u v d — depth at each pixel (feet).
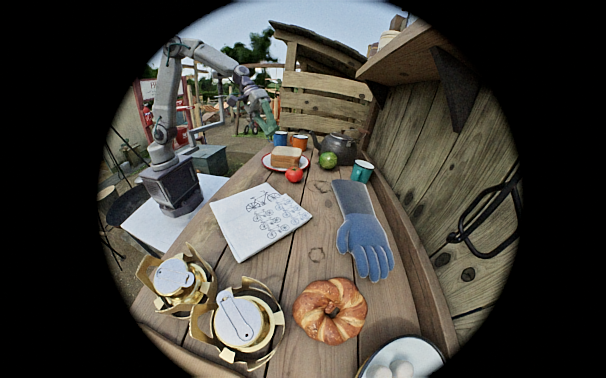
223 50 37.012
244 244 0.779
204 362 0.283
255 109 1.212
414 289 0.680
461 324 0.346
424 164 0.918
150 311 0.365
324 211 1.200
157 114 0.920
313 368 0.378
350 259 0.865
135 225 1.240
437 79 0.662
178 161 1.446
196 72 7.709
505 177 0.317
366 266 0.712
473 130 0.471
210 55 0.775
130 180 4.872
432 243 0.735
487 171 0.407
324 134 2.821
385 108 1.649
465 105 0.459
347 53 1.667
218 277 0.638
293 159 1.597
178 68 0.761
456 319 0.386
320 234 1.001
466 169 0.539
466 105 0.456
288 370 0.361
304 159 1.901
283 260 0.803
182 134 5.585
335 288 0.605
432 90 0.758
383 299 0.660
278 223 0.956
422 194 0.918
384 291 0.700
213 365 0.288
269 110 1.116
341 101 2.175
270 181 1.446
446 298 0.500
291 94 2.167
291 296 0.643
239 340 0.326
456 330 0.354
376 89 1.557
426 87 0.820
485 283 0.323
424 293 0.592
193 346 0.339
